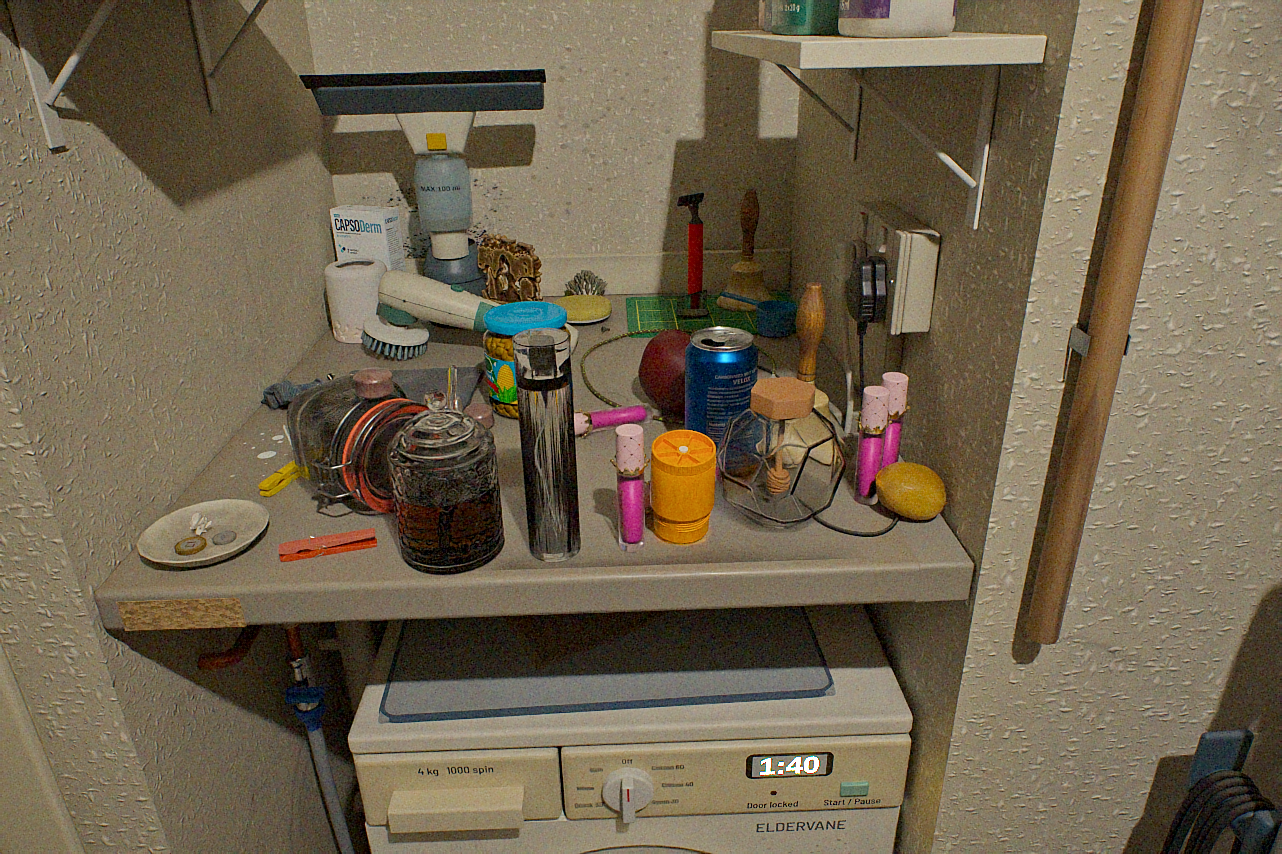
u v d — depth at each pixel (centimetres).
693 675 83.2
